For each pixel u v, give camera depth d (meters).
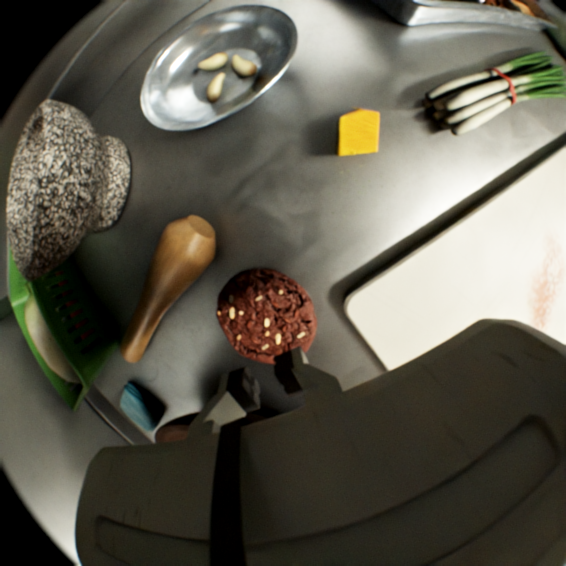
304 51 0.101
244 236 0.157
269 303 0.166
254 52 0.096
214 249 0.145
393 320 0.167
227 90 0.110
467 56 0.090
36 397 0.116
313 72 0.110
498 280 0.155
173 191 0.141
